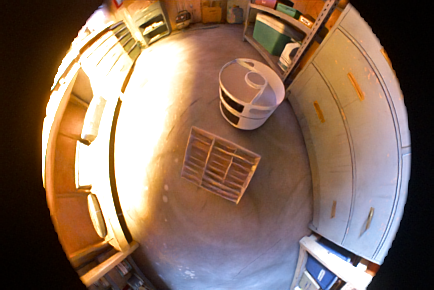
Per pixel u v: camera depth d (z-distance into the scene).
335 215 0.223
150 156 0.489
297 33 0.238
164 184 0.473
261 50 0.554
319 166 0.387
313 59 0.192
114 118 0.512
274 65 0.524
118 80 0.365
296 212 0.478
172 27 0.751
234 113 0.398
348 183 0.170
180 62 0.607
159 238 0.414
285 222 0.468
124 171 0.459
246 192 0.489
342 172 0.215
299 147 0.538
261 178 0.502
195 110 0.537
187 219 0.454
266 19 0.277
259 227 0.462
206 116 0.534
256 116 0.367
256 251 0.435
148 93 0.552
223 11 0.679
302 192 0.498
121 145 0.483
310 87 0.308
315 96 0.301
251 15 0.753
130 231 0.383
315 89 0.281
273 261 0.416
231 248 0.436
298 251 0.424
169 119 0.525
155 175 0.476
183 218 0.453
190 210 0.463
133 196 0.441
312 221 0.455
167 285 0.293
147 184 0.465
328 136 0.292
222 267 0.406
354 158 0.139
